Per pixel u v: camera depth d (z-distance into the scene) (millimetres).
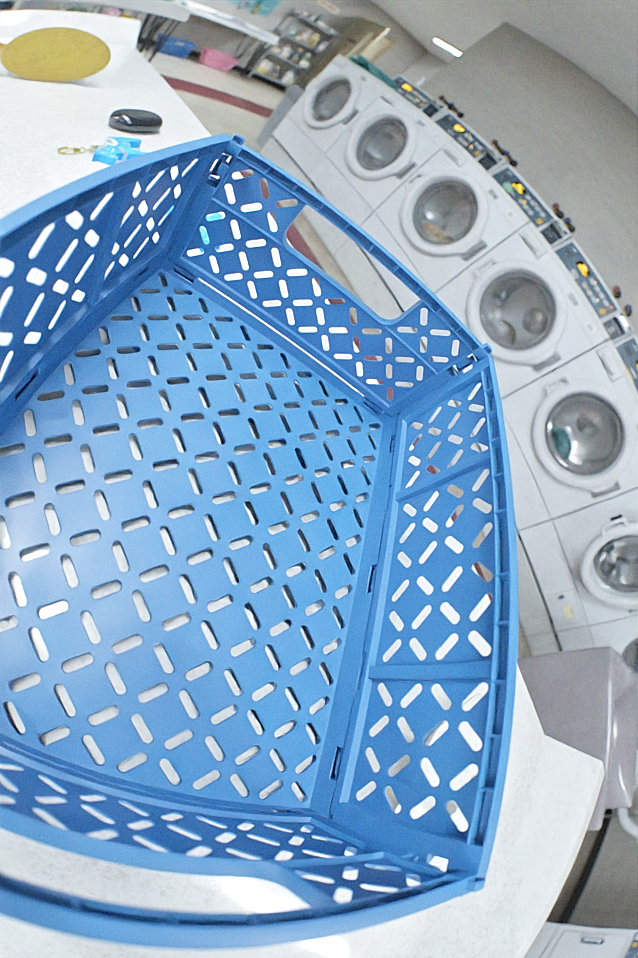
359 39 3050
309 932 52
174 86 2079
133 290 225
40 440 161
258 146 2360
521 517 1886
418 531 243
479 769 125
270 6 2299
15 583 139
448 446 260
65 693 136
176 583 185
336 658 228
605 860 1712
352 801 162
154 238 264
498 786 111
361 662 216
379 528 271
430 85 1914
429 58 3791
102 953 66
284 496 259
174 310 254
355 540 286
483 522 201
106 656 149
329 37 3175
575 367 1476
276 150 2172
